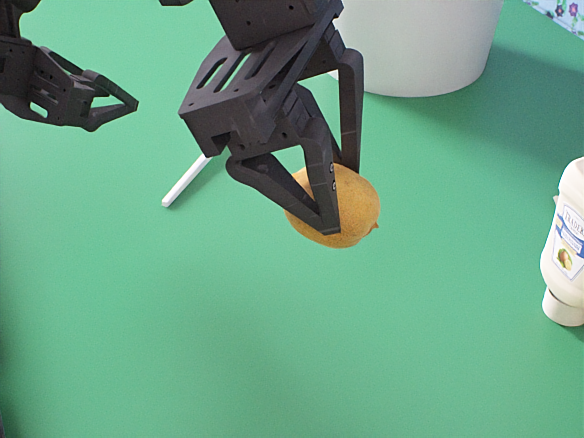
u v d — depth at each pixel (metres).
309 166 0.385
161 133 0.909
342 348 0.662
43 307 0.694
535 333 0.679
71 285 0.715
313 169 0.386
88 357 0.651
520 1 1.203
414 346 0.665
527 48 1.085
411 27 0.909
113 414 0.607
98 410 0.610
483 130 0.924
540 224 0.792
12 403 0.614
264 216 0.795
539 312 0.698
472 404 0.620
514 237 0.776
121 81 0.999
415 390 0.629
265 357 0.653
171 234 0.772
